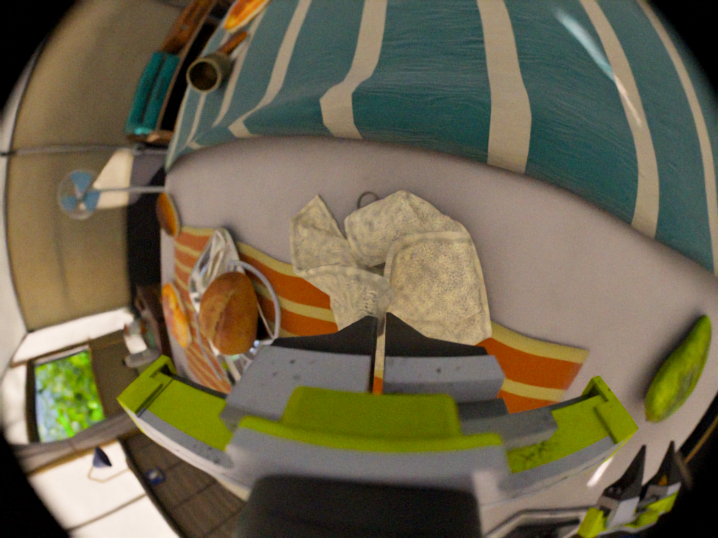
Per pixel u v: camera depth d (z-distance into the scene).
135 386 0.051
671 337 0.086
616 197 0.110
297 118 0.208
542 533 0.131
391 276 0.165
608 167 0.106
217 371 0.477
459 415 0.056
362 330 0.098
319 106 0.190
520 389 0.187
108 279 1.157
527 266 0.177
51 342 0.516
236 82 0.311
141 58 0.641
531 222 0.169
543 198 0.160
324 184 0.258
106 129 0.736
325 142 0.249
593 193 0.125
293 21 0.236
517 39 0.122
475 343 0.192
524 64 0.130
